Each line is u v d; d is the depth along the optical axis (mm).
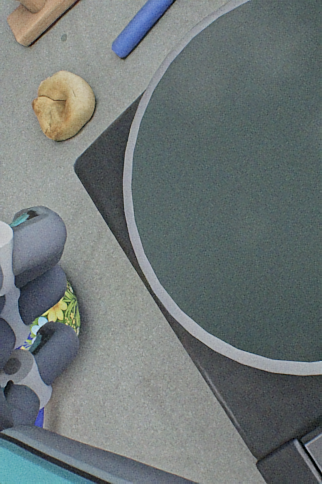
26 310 106
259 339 270
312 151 269
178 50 308
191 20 366
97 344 371
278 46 282
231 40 294
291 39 279
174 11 373
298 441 269
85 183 342
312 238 264
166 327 350
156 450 344
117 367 362
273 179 276
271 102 281
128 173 314
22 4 399
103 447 361
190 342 299
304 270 264
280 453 271
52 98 392
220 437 326
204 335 284
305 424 268
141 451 348
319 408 265
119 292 368
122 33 374
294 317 264
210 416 331
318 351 257
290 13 281
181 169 299
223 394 287
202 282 287
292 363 262
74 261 386
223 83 294
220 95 294
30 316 107
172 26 372
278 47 282
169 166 302
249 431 279
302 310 263
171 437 340
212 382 292
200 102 298
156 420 346
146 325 356
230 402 285
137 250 306
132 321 361
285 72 279
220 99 293
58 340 113
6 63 438
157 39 376
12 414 100
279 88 279
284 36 281
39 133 413
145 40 380
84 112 380
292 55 278
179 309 291
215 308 282
